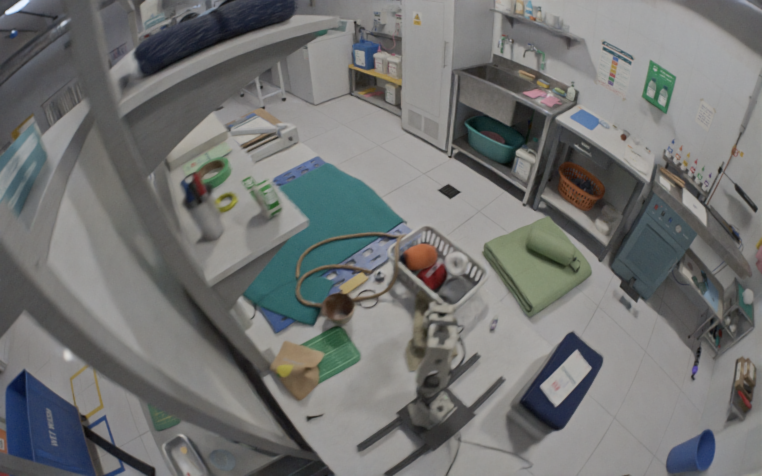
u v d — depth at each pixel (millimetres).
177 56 312
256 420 568
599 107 1927
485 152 2648
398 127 3359
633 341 1591
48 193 147
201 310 798
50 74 2031
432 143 3044
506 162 2608
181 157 772
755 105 526
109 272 269
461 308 942
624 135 1681
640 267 1723
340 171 1365
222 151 794
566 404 578
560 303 1885
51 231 142
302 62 3468
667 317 1644
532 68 2255
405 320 924
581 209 2198
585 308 1835
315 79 3560
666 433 1011
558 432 1303
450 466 620
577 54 1805
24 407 601
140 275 399
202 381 418
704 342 1363
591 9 1403
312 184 1317
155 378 244
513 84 2393
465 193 2618
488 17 2171
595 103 1941
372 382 800
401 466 620
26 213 122
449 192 2645
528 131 2656
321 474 1259
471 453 644
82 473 654
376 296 967
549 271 1908
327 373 815
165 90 300
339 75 3743
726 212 1117
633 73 1457
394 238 1116
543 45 2019
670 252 1426
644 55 1266
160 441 605
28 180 149
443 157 2965
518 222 2389
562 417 556
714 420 744
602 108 1907
